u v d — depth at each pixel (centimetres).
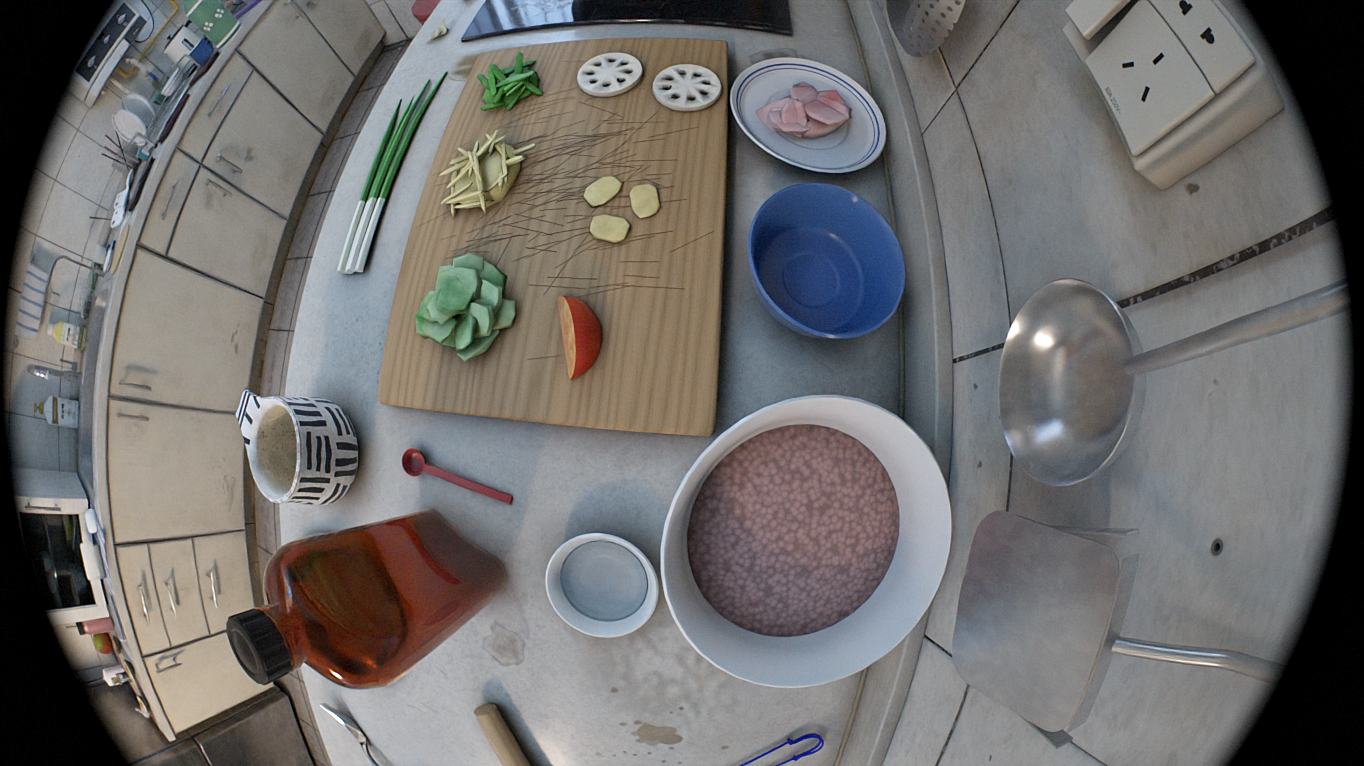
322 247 32.8
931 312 26.6
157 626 36.2
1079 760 6.2
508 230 30.1
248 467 103.0
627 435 30.1
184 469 67.0
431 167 31.3
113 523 30.7
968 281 24.2
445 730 25.8
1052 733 7.1
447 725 25.9
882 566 25.3
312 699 25.2
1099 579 8.0
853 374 30.6
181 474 65.3
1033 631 10.4
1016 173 17.9
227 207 78.1
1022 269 18.4
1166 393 8.5
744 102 33.5
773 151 31.9
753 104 33.6
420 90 35.7
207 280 75.9
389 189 33.2
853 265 30.7
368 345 31.2
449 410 28.2
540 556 28.7
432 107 35.1
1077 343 13.8
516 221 30.3
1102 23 5.9
